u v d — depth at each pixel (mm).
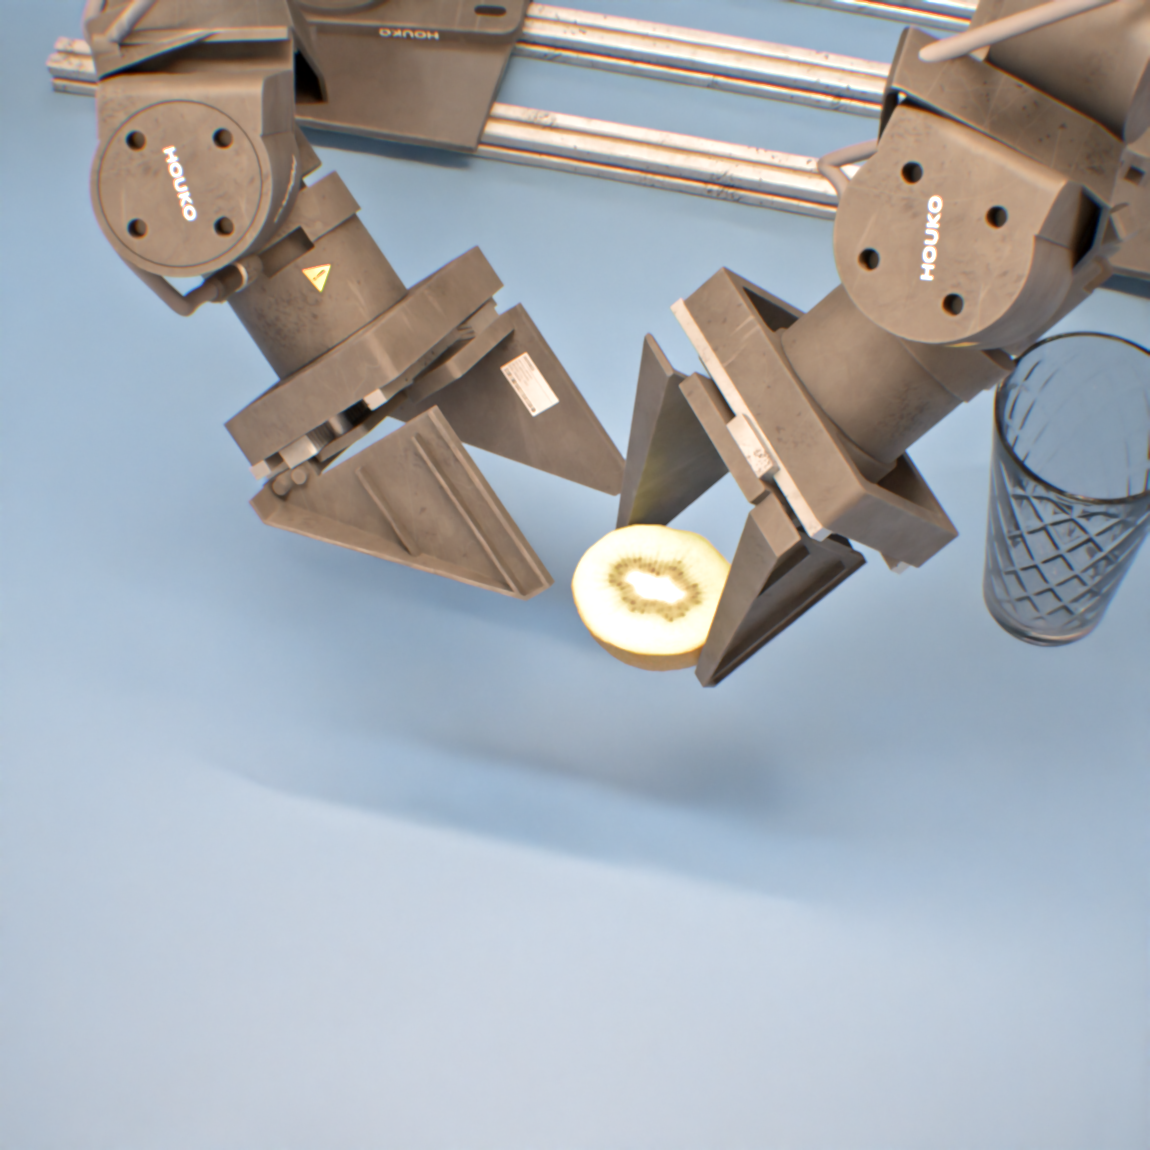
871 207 694
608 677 1014
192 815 983
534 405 898
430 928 957
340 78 1153
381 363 805
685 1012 938
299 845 976
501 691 1012
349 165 1159
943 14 1196
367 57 1160
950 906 959
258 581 1040
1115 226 728
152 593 1038
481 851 974
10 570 1044
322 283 833
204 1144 911
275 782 991
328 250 834
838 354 773
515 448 909
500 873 969
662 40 1176
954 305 696
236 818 983
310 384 818
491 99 1145
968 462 1067
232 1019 938
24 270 1129
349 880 968
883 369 768
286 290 833
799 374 779
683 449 844
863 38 1199
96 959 951
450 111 1141
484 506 820
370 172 1156
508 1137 912
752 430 776
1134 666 1014
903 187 689
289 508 845
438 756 996
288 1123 915
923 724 1001
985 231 681
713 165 1129
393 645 1023
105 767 995
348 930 957
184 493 1063
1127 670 1013
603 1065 927
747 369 786
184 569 1044
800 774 990
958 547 1045
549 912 961
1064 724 1000
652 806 984
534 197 1147
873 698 1008
